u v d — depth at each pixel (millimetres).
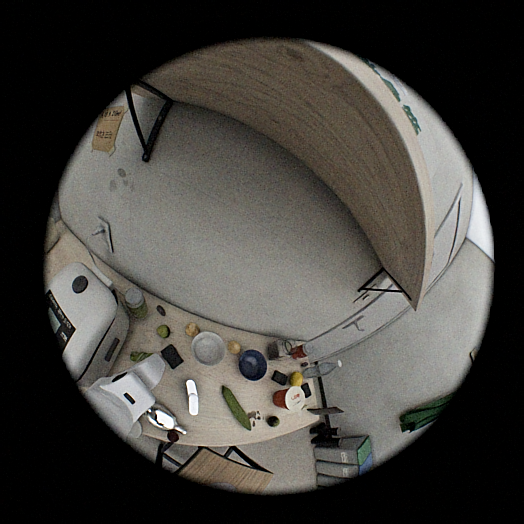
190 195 182
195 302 374
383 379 585
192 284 320
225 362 356
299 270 307
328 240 258
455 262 333
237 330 488
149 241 225
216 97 56
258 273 306
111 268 253
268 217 223
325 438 422
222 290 339
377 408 423
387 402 394
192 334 348
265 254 274
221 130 120
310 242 260
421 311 583
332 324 548
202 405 200
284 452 325
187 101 64
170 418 109
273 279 321
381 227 135
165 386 180
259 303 383
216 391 259
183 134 110
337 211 217
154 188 157
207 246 251
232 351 396
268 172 173
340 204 208
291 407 249
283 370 449
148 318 283
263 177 178
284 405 260
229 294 351
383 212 100
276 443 401
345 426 495
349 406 651
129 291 214
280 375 409
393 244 135
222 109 84
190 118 93
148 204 173
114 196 131
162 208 186
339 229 242
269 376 397
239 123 116
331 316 487
